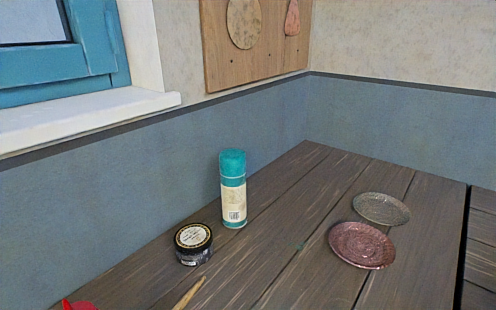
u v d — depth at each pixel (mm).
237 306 516
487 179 872
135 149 575
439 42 828
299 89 1081
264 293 541
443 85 858
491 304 520
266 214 759
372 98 1002
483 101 812
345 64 1020
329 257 622
